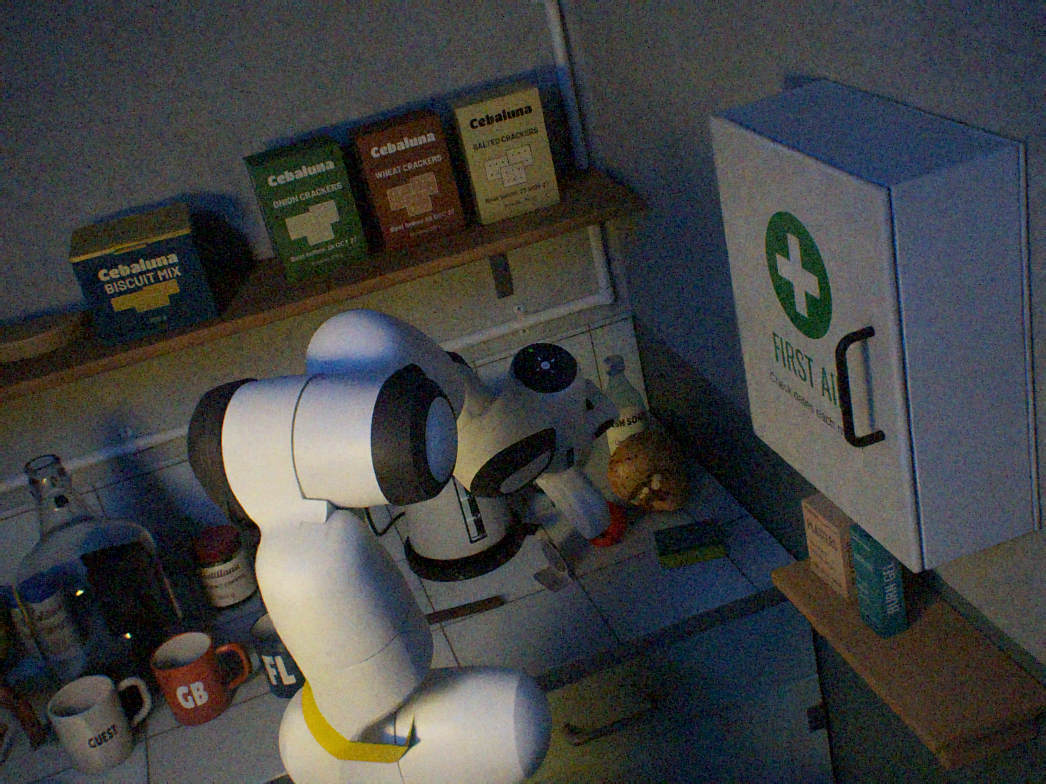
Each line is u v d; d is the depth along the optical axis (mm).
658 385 2178
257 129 1896
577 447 1522
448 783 1194
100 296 1729
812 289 1183
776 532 1861
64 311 1909
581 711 1754
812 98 1263
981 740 1314
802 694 1865
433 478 1032
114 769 1706
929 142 1088
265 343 2016
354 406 1025
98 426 1986
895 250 1045
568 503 1591
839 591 1463
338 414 1024
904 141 1103
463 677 1210
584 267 2135
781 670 1836
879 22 1190
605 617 1771
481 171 1873
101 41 1795
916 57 1151
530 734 1185
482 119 1846
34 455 1973
